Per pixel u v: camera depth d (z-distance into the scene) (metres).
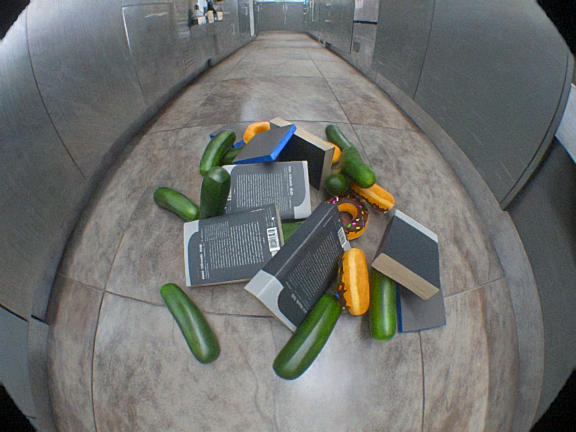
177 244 0.373
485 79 0.257
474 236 0.368
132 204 0.439
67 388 0.127
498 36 0.139
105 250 0.355
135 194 0.460
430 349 0.237
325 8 1.605
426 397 0.182
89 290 0.292
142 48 0.458
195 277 0.300
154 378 0.213
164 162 0.537
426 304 0.277
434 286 0.231
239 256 0.301
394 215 0.364
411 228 0.340
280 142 0.364
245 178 0.387
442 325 0.249
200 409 0.192
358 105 0.767
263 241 0.303
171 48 0.640
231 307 0.303
